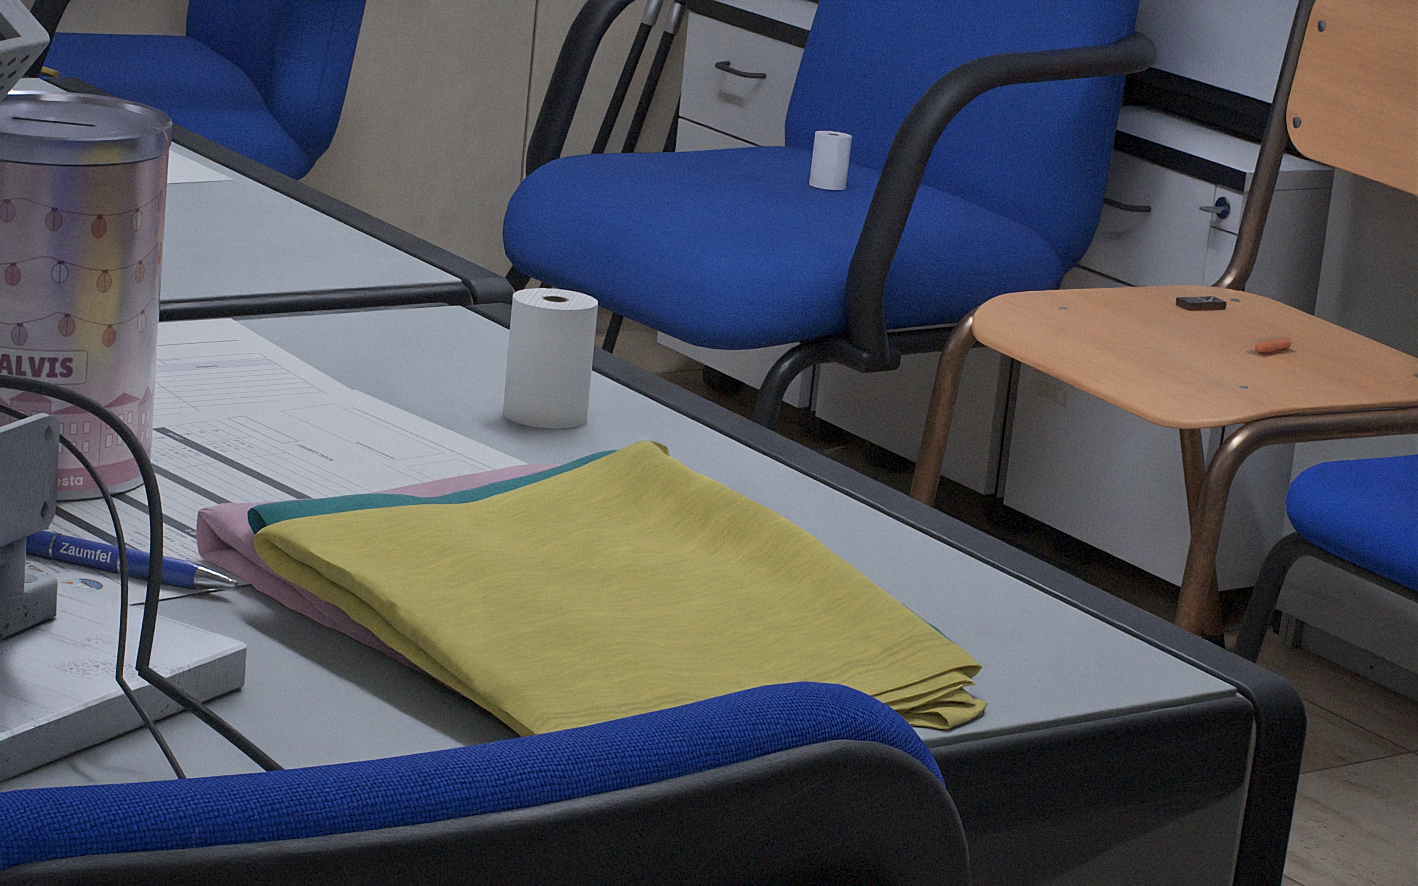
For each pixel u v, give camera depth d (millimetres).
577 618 1275
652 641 1278
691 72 4418
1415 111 3340
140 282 1429
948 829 1020
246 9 3790
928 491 3403
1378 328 3579
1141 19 3850
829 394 4231
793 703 972
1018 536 4064
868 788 978
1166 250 3708
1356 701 3610
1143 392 3123
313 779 882
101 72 3739
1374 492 2747
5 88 1176
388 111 4460
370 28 4408
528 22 4541
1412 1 3353
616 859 919
